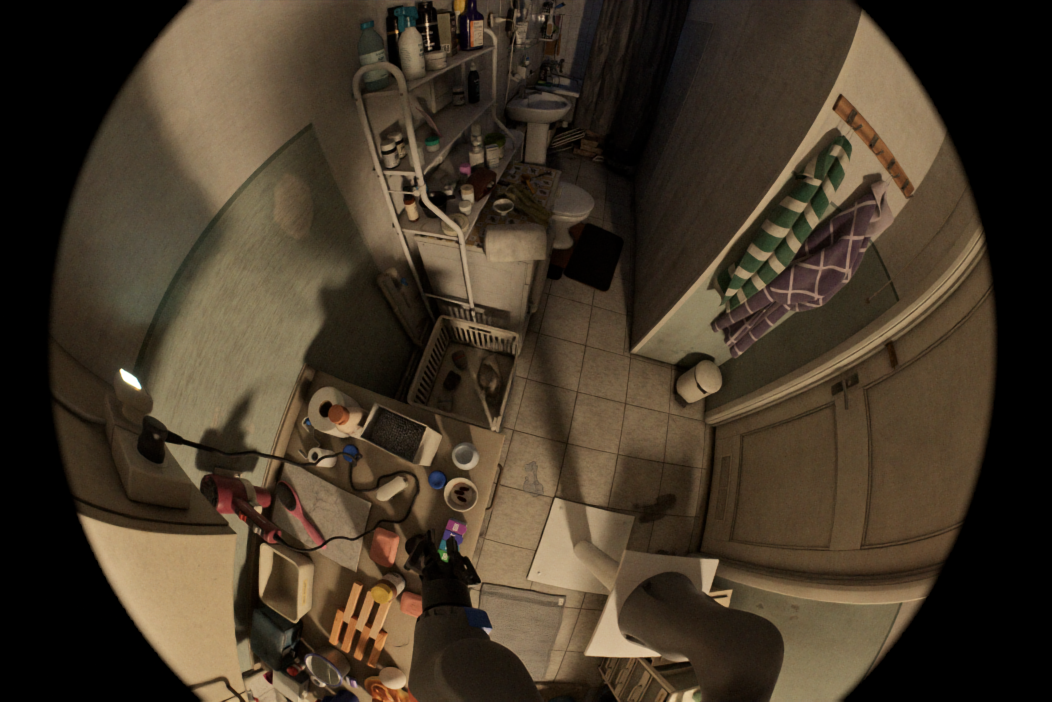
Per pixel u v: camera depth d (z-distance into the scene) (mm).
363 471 624
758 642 179
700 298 1174
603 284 1992
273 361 557
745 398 1265
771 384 1082
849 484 509
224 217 320
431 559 387
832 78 202
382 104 627
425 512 599
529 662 966
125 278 126
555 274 2000
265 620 301
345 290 803
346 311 835
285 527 518
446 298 1283
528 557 1265
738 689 127
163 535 62
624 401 1652
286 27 192
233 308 406
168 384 251
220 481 317
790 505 789
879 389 486
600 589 1179
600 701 783
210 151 222
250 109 258
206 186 250
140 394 113
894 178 244
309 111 405
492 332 1247
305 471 595
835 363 702
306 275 615
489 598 1146
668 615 407
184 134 146
